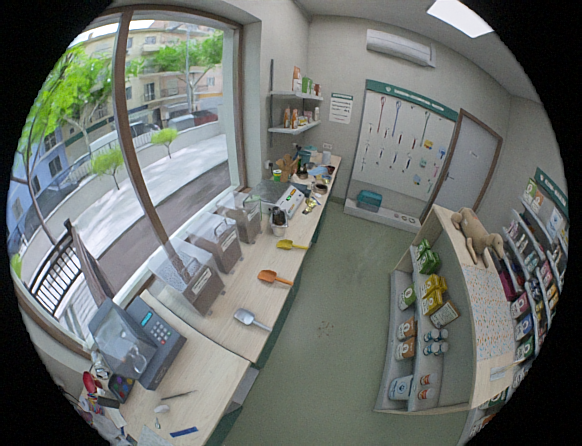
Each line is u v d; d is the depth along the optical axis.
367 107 1.810
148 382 0.267
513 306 0.472
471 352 0.379
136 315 0.446
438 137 1.584
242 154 1.471
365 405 0.753
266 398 0.855
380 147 1.971
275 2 0.609
